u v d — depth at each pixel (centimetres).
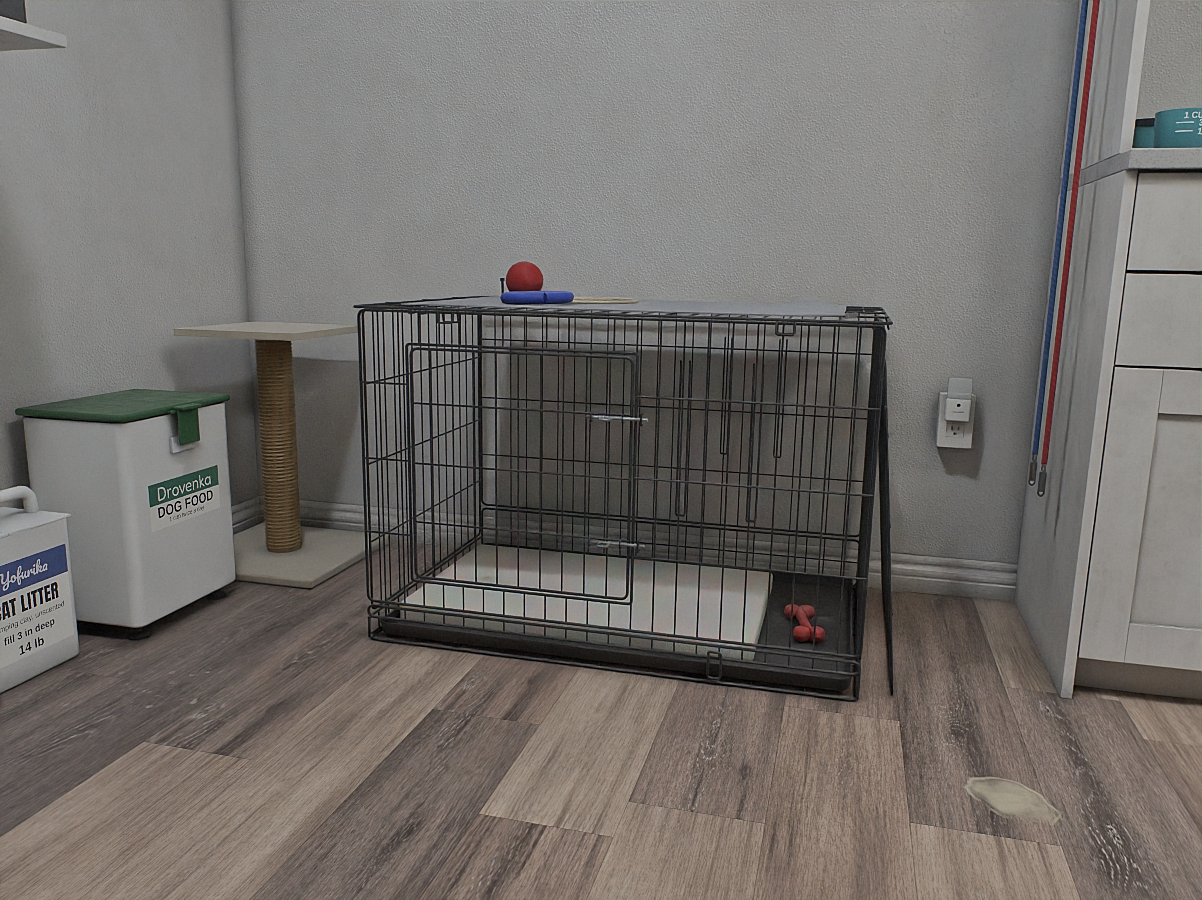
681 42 204.0
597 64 209.4
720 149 206.1
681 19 203.1
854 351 206.8
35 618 160.2
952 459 205.8
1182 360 146.3
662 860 114.7
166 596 181.2
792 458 214.7
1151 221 143.8
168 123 211.5
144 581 175.2
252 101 232.5
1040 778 134.8
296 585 206.9
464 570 205.1
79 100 187.1
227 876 110.3
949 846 118.5
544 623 178.1
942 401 199.3
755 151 204.3
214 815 122.3
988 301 197.9
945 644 182.5
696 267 212.2
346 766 134.7
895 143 196.8
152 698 154.4
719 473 219.7
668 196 210.9
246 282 242.3
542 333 219.3
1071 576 158.8
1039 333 196.6
